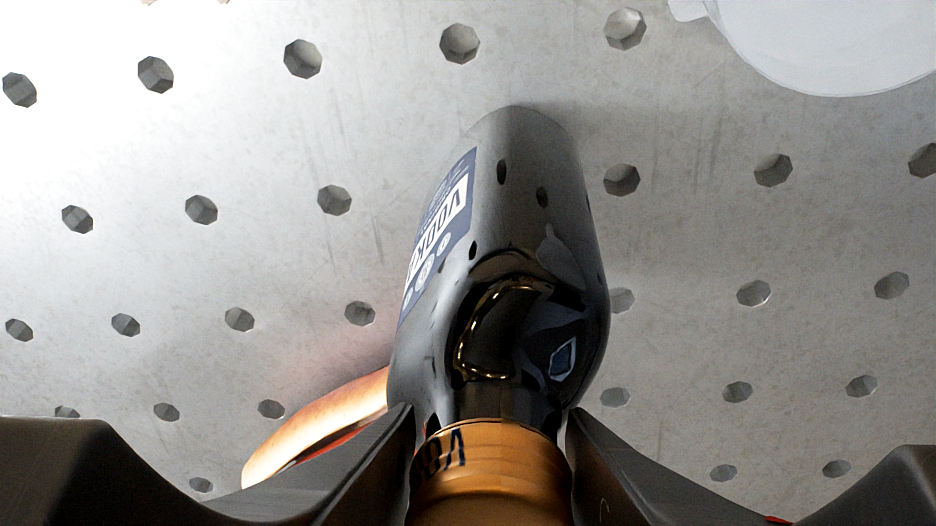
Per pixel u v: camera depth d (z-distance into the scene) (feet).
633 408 0.960
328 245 0.840
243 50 0.711
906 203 0.762
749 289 0.879
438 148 0.760
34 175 0.809
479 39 0.691
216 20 0.696
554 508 0.385
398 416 0.428
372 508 0.342
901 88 0.691
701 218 0.788
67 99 0.753
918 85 0.688
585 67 0.701
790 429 0.966
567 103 0.723
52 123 0.770
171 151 0.781
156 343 0.946
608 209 0.789
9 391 1.020
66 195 0.822
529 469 0.395
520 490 0.380
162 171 0.796
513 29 0.684
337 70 0.718
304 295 0.884
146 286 0.892
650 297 0.854
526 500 0.380
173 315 0.916
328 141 0.763
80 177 0.807
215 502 0.255
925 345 0.870
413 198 0.797
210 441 1.052
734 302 0.850
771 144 0.734
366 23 0.689
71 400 1.022
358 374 0.955
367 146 0.764
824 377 0.909
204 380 0.980
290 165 0.782
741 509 0.265
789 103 0.708
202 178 0.798
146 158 0.788
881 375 0.902
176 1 0.687
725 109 0.716
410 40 0.696
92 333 0.944
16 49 0.724
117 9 0.694
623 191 0.788
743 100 0.709
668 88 0.707
